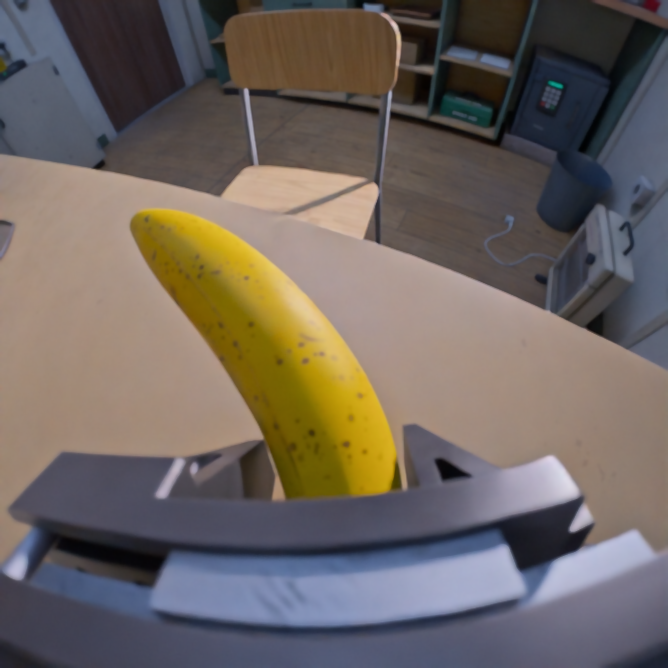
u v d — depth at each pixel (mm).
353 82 536
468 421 176
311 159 1516
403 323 209
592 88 1024
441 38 1156
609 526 133
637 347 663
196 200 286
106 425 184
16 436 179
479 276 1115
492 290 218
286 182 725
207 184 1477
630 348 694
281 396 75
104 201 306
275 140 1640
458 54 1237
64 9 1143
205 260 87
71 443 177
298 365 76
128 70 1776
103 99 1734
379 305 217
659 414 160
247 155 1580
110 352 211
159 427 183
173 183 1516
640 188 746
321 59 513
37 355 213
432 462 70
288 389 75
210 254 88
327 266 235
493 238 1205
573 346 192
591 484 147
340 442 71
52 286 250
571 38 1085
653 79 733
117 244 267
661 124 689
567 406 173
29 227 306
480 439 170
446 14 1064
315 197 691
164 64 2012
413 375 192
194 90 2244
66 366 207
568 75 1044
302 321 82
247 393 81
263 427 79
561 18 1032
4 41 935
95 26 1370
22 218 320
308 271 234
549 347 194
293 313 83
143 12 1586
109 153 1826
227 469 62
